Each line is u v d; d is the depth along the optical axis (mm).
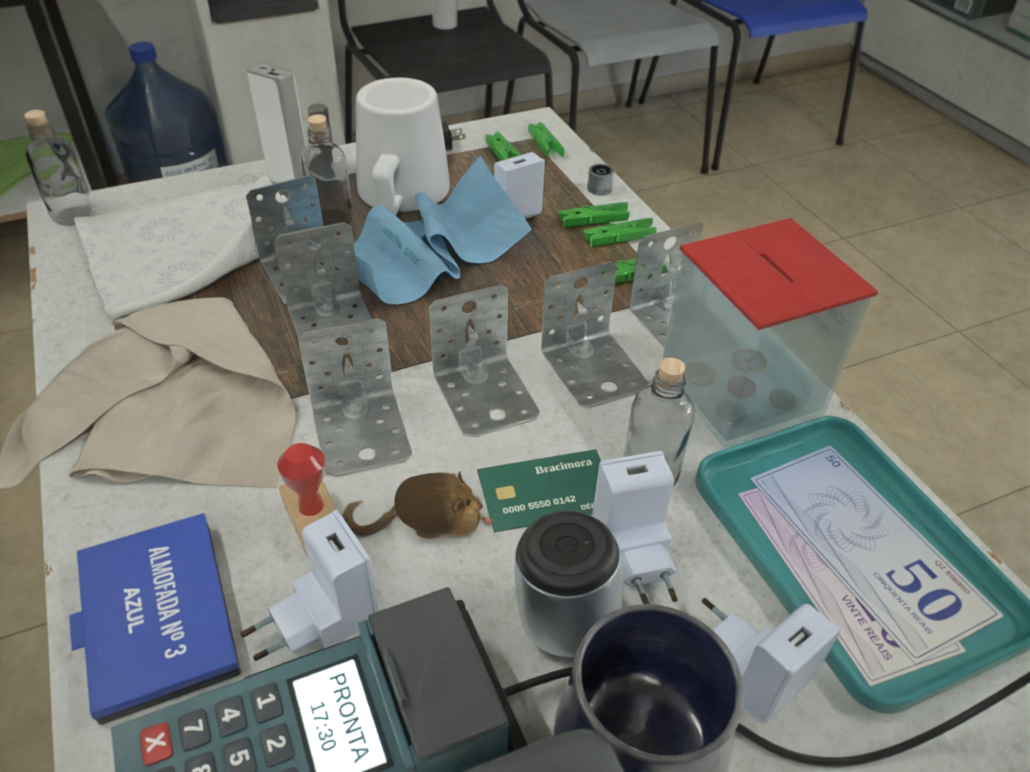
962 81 2911
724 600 511
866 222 2541
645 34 2384
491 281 730
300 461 491
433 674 401
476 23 2458
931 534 543
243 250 717
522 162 754
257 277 728
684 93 3143
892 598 508
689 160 2788
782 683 420
